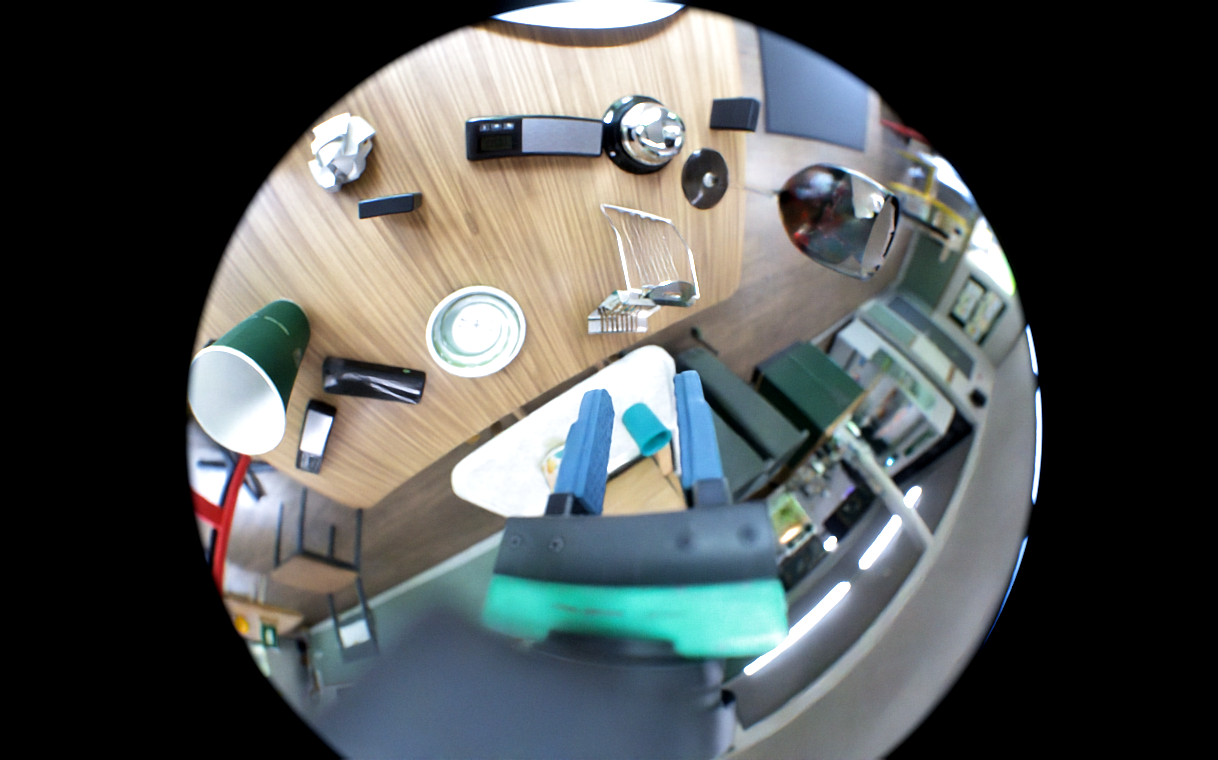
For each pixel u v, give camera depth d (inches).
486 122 4.17
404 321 7.88
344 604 70.64
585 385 15.30
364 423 9.42
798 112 23.74
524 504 21.54
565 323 11.71
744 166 8.70
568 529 2.86
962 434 69.02
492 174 5.91
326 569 28.63
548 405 15.28
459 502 63.95
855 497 146.03
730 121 5.86
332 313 5.93
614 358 27.91
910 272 100.49
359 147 2.67
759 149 30.43
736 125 5.81
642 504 33.32
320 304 5.43
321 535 43.40
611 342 13.82
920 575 45.44
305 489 31.34
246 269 2.63
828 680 41.30
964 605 21.05
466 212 6.46
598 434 4.31
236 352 2.18
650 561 2.36
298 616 15.84
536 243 8.47
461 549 82.31
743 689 70.49
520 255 8.53
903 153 30.19
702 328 61.79
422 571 80.86
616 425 19.78
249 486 22.66
